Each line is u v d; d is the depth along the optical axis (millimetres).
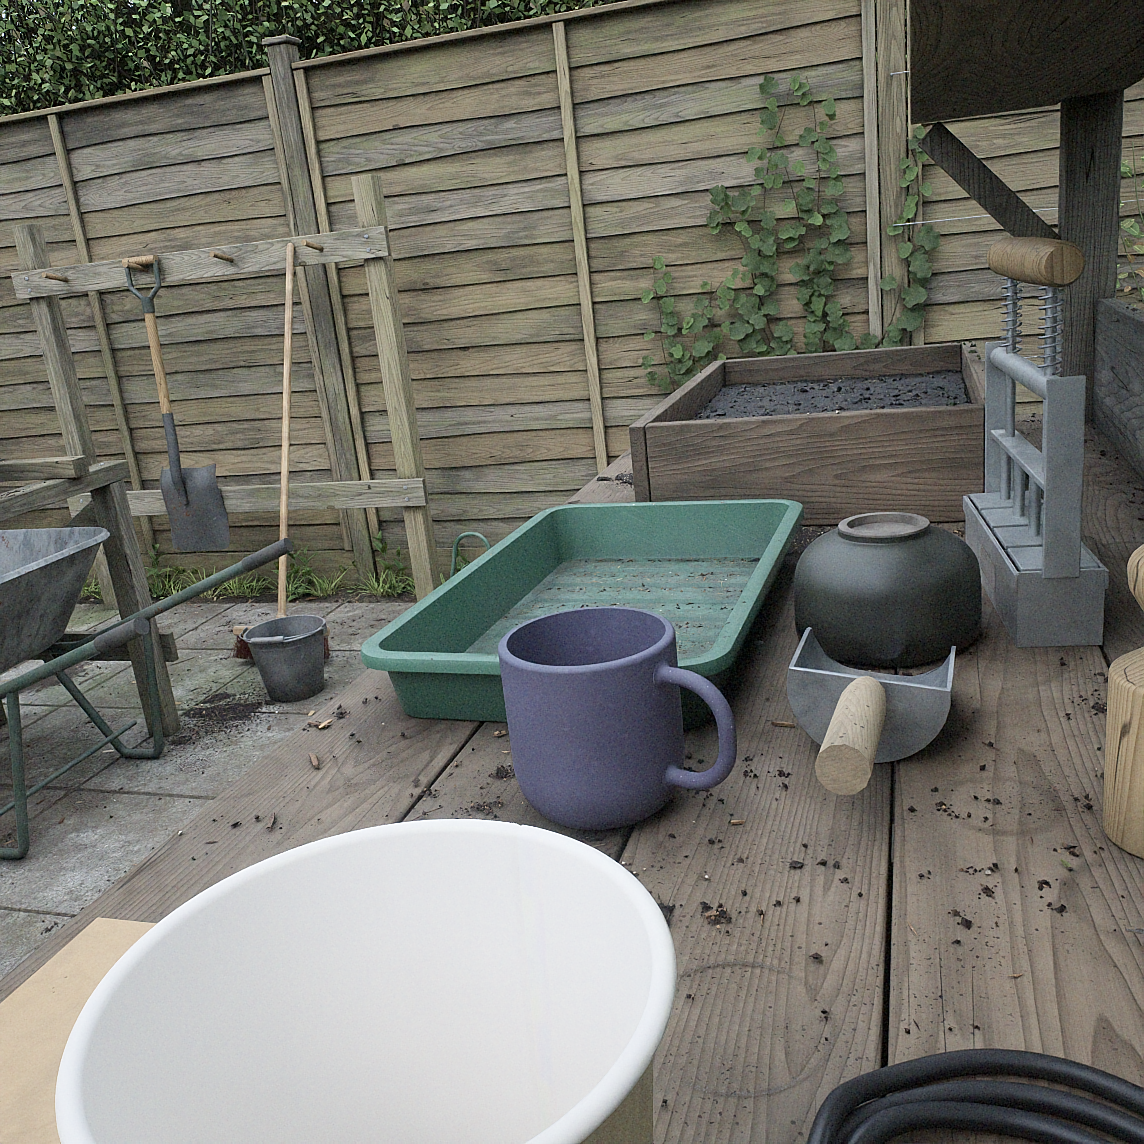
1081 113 1241
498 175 3410
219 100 3612
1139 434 1056
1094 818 493
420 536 3615
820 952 424
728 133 3175
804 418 987
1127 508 962
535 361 3565
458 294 3575
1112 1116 325
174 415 4048
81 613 4107
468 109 3374
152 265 3571
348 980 259
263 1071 248
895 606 662
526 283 3496
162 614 3975
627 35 3173
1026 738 573
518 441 3673
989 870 461
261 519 4076
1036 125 2939
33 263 3731
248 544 4128
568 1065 255
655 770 511
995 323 3119
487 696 658
